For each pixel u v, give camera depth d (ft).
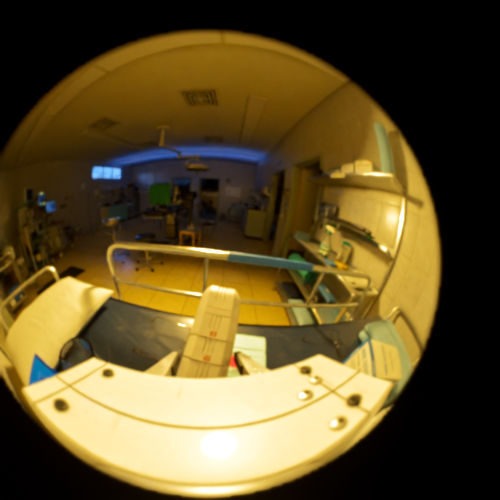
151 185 7.898
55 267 6.258
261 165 14.347
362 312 1.957
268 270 8.190
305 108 2.676
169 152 14.330
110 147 8.991
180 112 5.349
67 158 6.951
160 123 6.589
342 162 2.401
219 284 6.639
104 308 1.403
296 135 4.977
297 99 2.279
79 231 12.808
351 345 0.912
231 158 16.313
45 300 0.820
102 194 15.299
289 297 4.980
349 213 2.699
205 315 0.439
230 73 1.758
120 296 1.801
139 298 5.284
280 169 8.405
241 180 19.258
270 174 11.071
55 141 3.013
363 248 2.205
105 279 6.089
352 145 1.569
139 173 20.329
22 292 2.509
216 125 7.229
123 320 1.312
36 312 0.636
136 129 6.813
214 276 7.240
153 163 19.222
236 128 7.364
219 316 0.436
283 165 7.822
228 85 2.639
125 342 1.079
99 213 15.771
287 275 7.764
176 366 0.344
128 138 8.142
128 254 8.562
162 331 1.281
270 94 2.667
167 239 10.970
